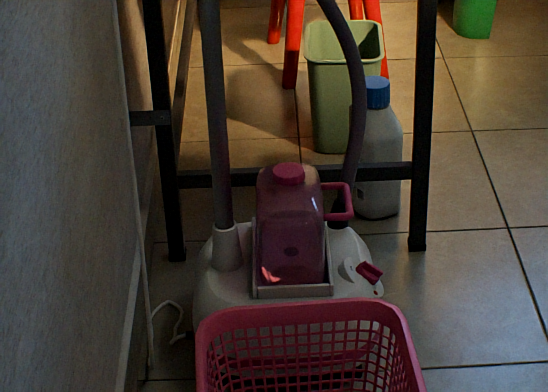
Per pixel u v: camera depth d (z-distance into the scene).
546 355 1.718
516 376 1.678
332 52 2.380
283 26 2.925
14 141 0.991
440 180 2.202
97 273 1.431
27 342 1.006
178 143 2.004
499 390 1.652
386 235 2.037
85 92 1.393
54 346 1.129
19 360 0.970
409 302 1.856
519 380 1.669
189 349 1.770
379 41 2.241
